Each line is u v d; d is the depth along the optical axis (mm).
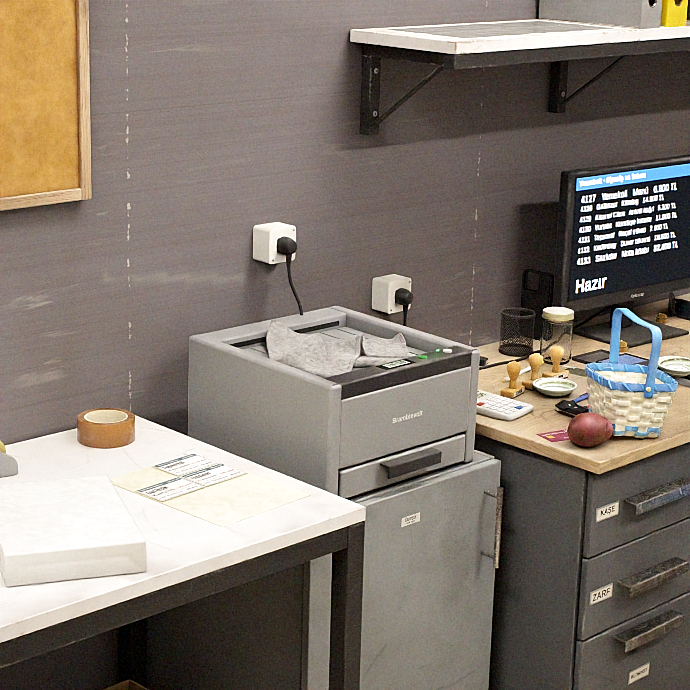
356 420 2986
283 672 3061
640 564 3385
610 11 3674
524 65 3841
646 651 3474
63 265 3054
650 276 4049
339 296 3579
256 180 3340
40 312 3041
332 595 2827
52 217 3014
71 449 3025
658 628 3423
